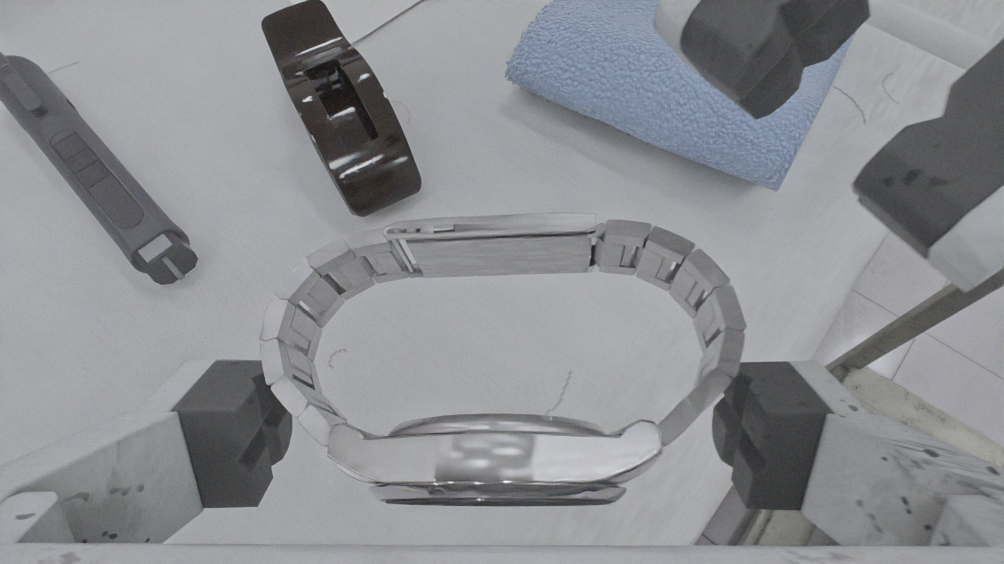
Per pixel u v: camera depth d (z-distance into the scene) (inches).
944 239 2.09
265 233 11.21
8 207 11.68
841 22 2.70
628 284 10.55
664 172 11.64
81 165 10.83
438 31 13.57
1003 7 13.45
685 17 2.68
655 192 11.43
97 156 11.03
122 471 2.96
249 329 10.36
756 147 10.17
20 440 9.56
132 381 9.98
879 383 34.73
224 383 3.44
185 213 11.47
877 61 12.79
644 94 10.71
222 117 12.55
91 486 2.84
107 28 13.87
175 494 3.25
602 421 9.48
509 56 13.14
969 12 13.40
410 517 8.88
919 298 46.43
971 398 42.81
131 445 2.97
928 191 2.09
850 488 3.12
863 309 46.13
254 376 3.52
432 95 12.68
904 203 2.16
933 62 12.75
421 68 13.06
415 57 13.22
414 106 12.56
